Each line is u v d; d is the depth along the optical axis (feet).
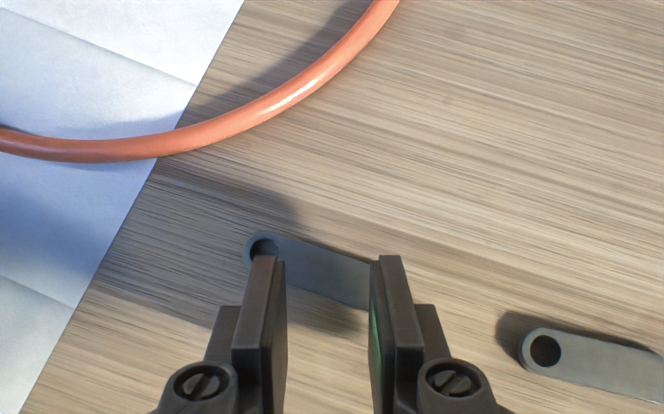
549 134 0.571
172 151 0.548
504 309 0.524
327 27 0.602
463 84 0.585
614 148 0.567
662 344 0.517
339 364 0.511
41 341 0.514
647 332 0.520
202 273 0.532
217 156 0.563
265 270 0.423
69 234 0.540
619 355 0.499
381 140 0.568
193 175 0.557
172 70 0.586
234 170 0.559
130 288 0.528
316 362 0.511
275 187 0.555
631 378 0.494
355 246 0.539
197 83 0.583
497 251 0.539
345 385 0.506
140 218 0.546
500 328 0.520
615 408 0.502
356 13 0.606
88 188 0.552
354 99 0.580
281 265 0.440
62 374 0.508
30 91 0.579
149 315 0.522
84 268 0.532
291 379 0.507
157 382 0.506
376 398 0.404
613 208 0.550
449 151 0.565
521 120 0.574
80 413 0.499
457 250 0.539
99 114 0.573
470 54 0.594
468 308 0.525
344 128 0.571
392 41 0.598
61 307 0.522
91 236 0.540
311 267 0.518
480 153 0.565
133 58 0.590
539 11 0.608
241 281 0.530
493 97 0.581
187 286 0.529
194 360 0.511
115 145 0.540
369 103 0.579
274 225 0.545
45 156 0.542
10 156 0.561
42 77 0.584
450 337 0.518
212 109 0.576
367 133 0.570
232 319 0.410
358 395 0.504
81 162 0.547
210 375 0.334
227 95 0.580
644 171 0.561
